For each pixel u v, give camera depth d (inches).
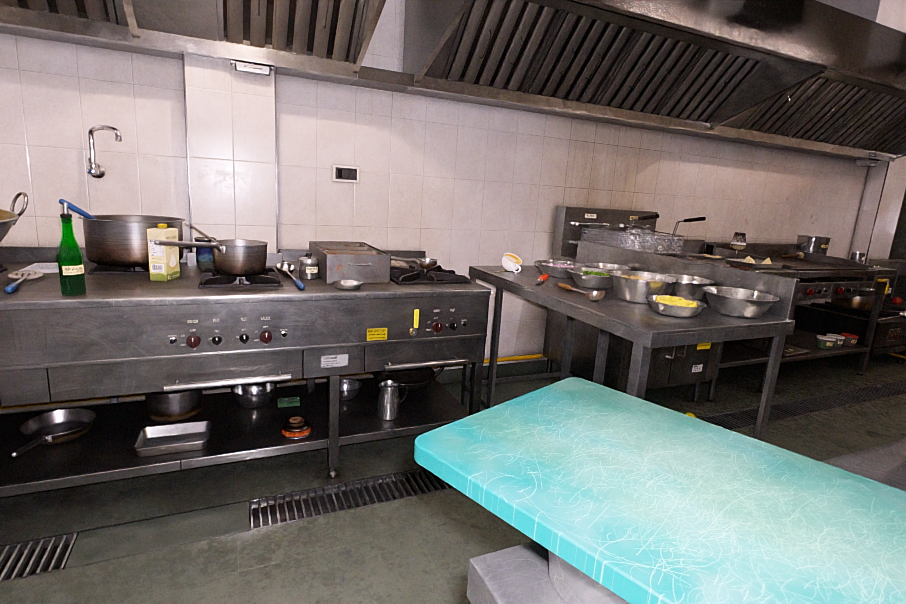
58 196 85.64
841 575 13.29
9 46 78.99
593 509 15.45
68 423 81.17
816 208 172.88
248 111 89.55
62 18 74.82
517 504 15.45
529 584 18.46
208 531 68.27
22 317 60.46
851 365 164.16
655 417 22.44
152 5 77.06
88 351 64.07
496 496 15.93
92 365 64.93
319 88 99.00
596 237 129.70
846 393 137.88
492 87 105.48
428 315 83.08
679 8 86.35
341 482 81.42
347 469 85.25
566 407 22.90
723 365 123.93
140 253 78.35
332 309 76.11
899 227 190.09
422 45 93.77
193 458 73.65
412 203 112.11
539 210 126.39
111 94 85.62
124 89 86.21
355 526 71.11
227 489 77.67
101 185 87.80
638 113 122.70
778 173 160.81
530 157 122.02
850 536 14.94
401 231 112.47
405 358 83.48
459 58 98.10
